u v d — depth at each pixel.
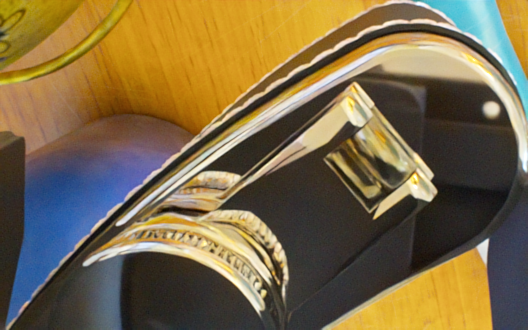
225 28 0.328
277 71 0.145
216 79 0.342
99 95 0.360
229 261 0.077
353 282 0.088
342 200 0.081
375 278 0.088
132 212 0.090
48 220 0.293
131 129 0.337
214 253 0.076
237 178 0.087
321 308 0.089
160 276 0.075
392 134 0.084
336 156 0.083
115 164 0.309
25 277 0.284
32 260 0.287
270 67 0.334
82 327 0.077
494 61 0.091
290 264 0.083
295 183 0.081
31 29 0.223
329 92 0.085
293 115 0.086
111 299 0.076
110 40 0.342
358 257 0.082
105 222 0.099
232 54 0.334
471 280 0.374
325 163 0.081
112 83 0.355
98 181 0.301
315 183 0.081
